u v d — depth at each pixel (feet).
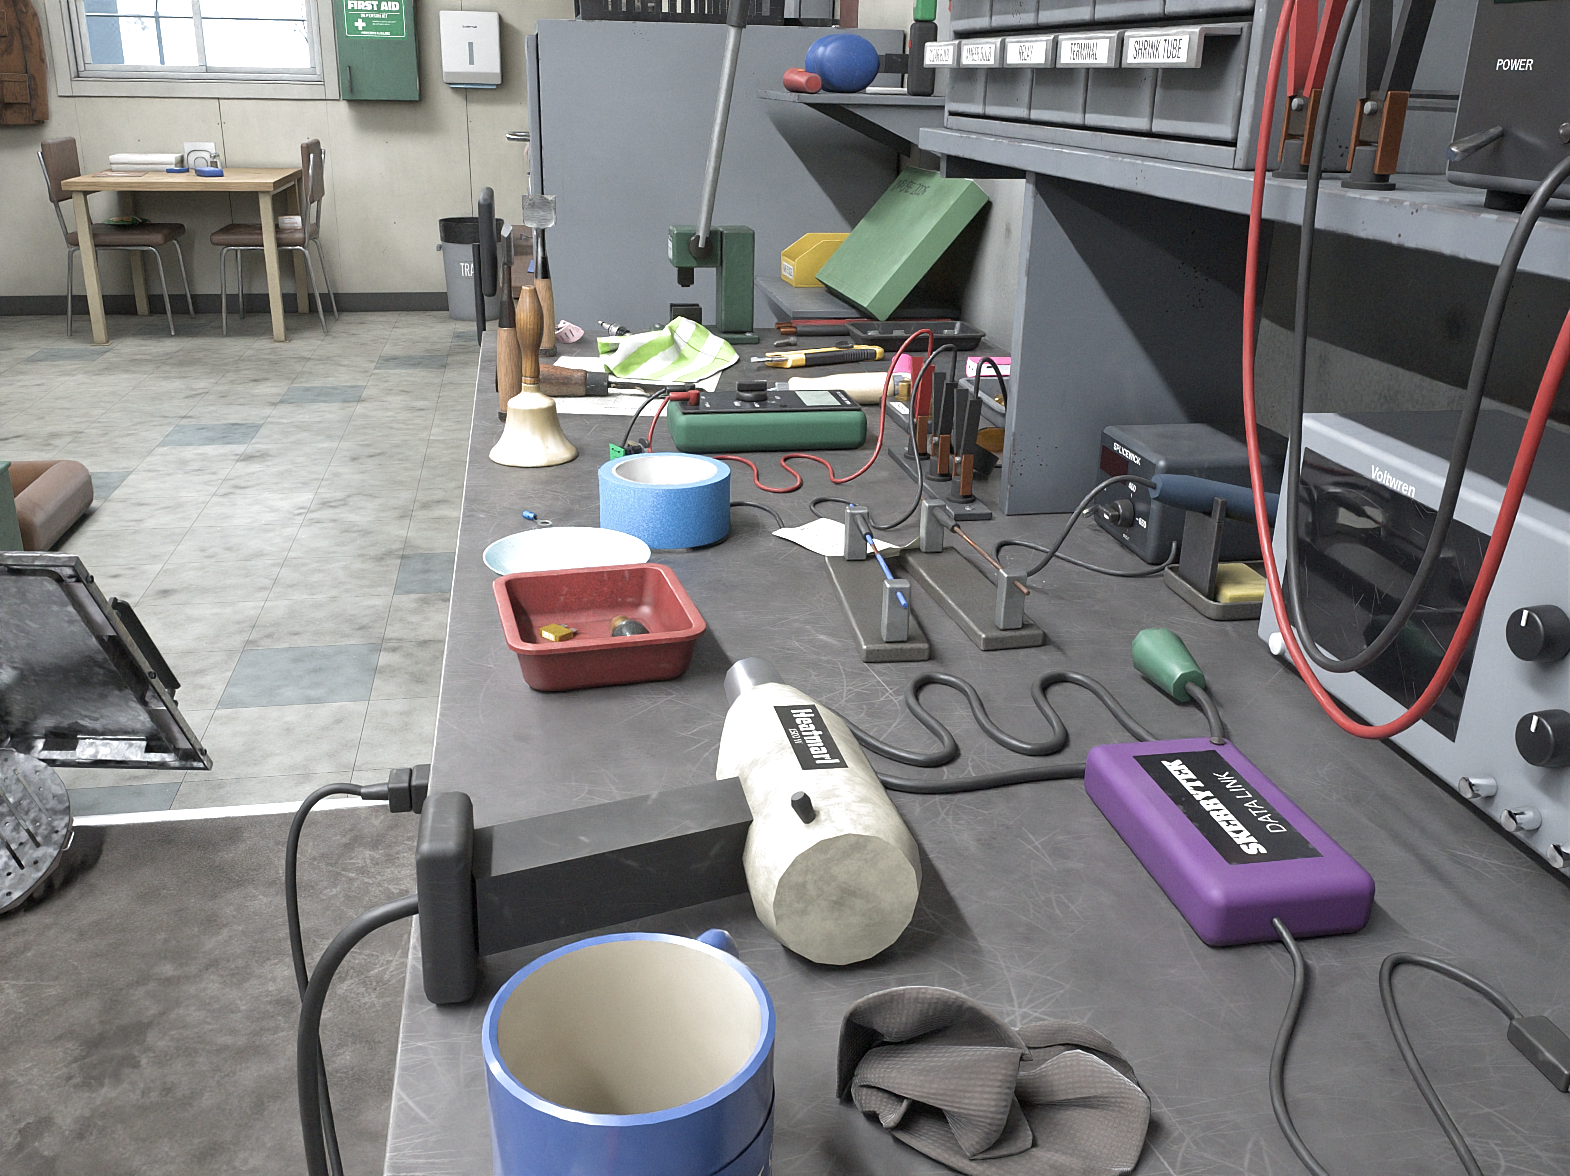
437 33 22.201
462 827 1.679
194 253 22.696
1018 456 3.643
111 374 18.437
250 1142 5.373
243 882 7.084
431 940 1.663
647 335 5.357
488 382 5.115
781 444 4.246
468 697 2.559
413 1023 1.683
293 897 3.227
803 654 2.785
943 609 3.026
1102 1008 1.742
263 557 11.749
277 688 9.297
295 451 14.976
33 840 7.409
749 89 7.252
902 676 2.695
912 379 4.101
